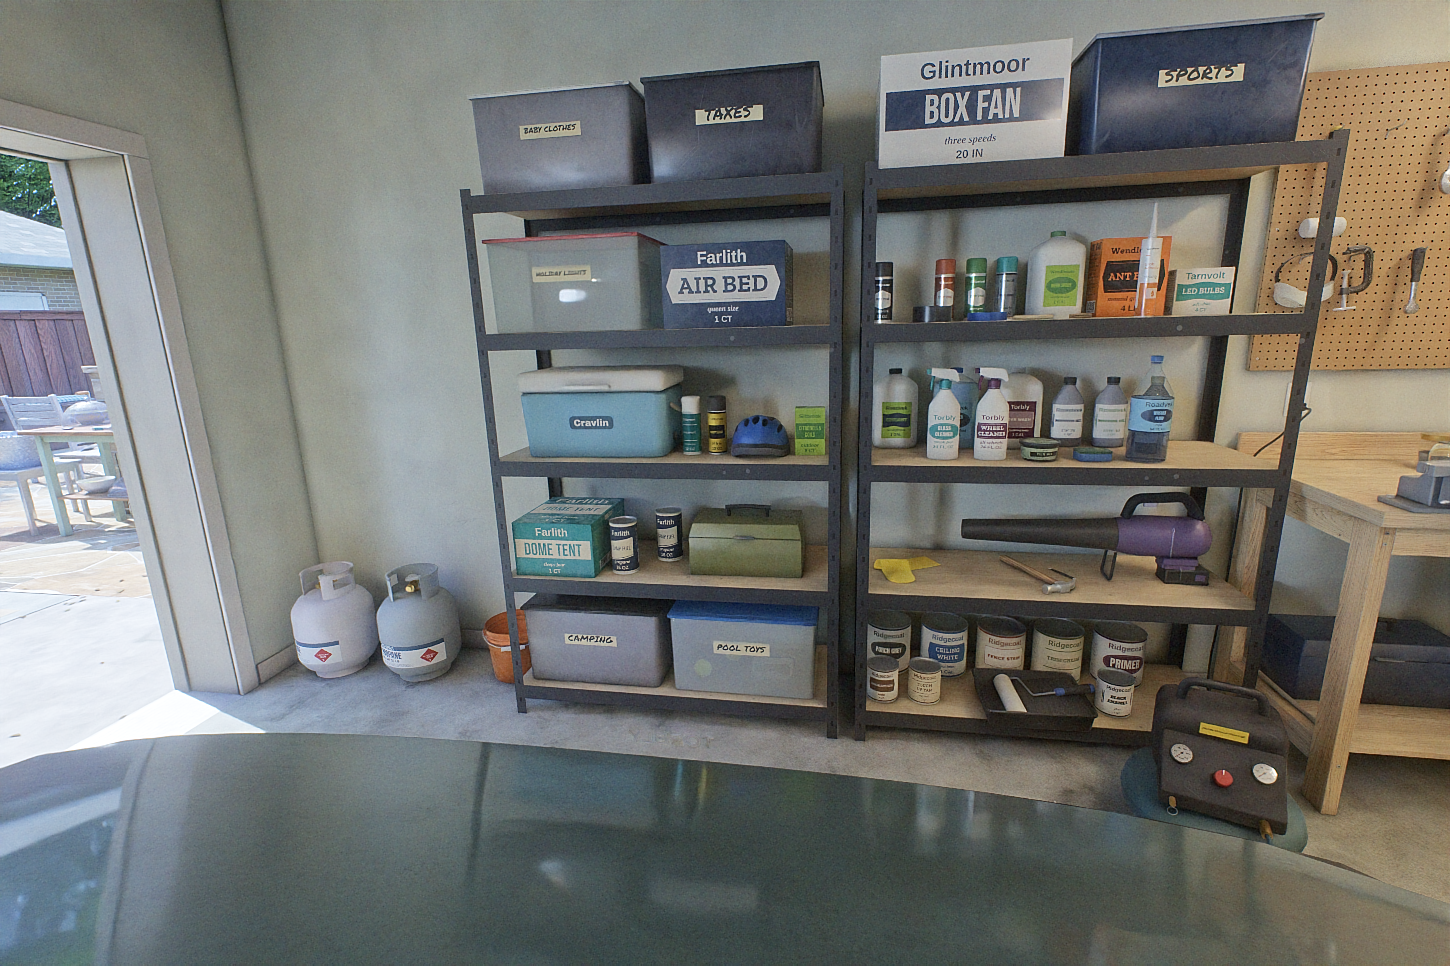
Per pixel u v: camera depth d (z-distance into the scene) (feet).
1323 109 6.695
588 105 6.641
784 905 1.823
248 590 8.981
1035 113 5.989
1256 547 7.470
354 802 2.373
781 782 2.611
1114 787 6.714
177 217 7.965
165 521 8.411
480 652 9.871
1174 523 7.017
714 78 6.361
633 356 8.600
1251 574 7.544
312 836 2.140
